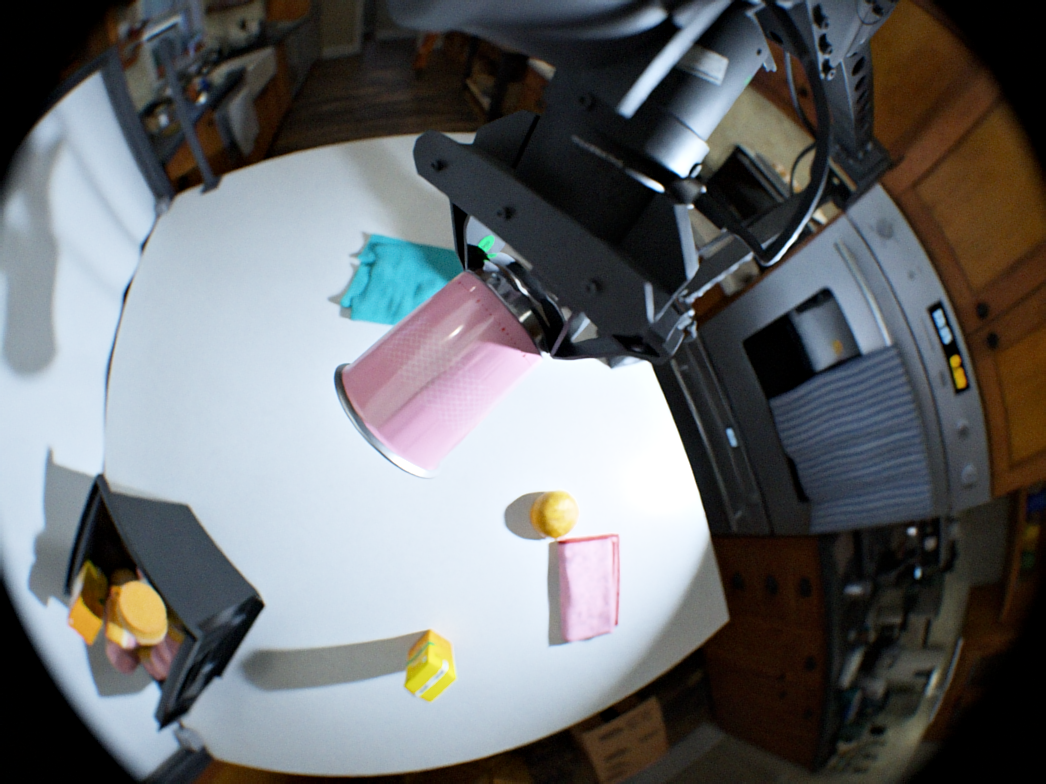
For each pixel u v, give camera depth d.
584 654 0.375
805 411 0.583
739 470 0.877
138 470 0.258
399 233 0.562
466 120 2.293
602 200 0.092
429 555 0.386
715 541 1.028
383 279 0.506
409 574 0.368
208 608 0.167
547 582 0.411
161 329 0.349
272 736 0.167
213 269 0.424
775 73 0.506
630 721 0.747
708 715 1.004
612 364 0.563
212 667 0.180
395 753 0.229
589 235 0.080
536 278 0.102
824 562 0.556
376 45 3.032
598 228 0.101
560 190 0.093
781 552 0.736
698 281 0.394
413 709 0.280
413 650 0.308
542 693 0.335
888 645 0.374
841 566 0.539
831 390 0.508
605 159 0.081
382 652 0.310
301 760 0.160
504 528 0.427
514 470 0.462
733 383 0.850
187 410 0.334
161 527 0.188
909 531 0.414
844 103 0.083
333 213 0.541
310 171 0.570
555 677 0.351
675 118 0.071
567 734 0.885
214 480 0.320
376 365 0.133
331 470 0.390
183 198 0.443
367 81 2.355
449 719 0.285
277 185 0.532
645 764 0.637
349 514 0.376
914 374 0.327
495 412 0.487
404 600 0.352
